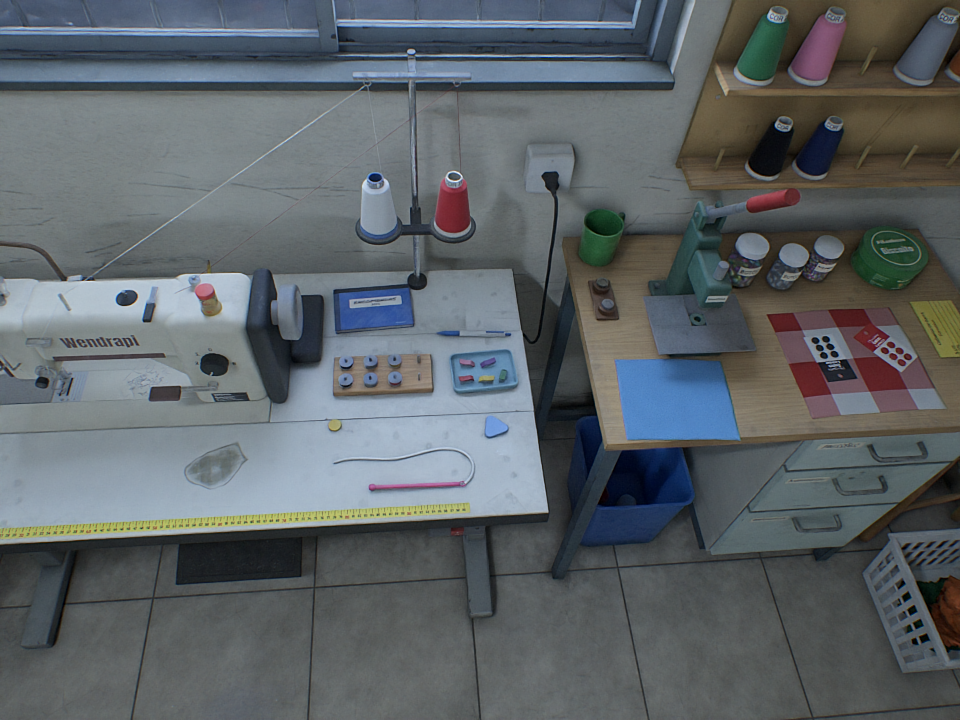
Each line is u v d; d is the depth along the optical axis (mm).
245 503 1154
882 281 1451
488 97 1238
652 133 1332
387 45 1220
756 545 1747
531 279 1637
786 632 1834
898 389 1317
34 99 1166
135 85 1135
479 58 1220
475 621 1804
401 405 1282
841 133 1282
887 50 1220
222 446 1212
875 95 1193
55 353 1113
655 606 1853
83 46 1149
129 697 1654
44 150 1246
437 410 1280
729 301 1345
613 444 1216
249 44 1171
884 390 1314
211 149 1274
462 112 1258
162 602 1785
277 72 1166
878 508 1613
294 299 1121
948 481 2107
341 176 1349
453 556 1900
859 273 1478
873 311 1428
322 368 1319
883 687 1768
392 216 1223
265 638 1749
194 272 1523
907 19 1176
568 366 1943
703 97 1263
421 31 1212
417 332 1381
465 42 1262
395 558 1887
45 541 1100
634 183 1428
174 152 1272
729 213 1158
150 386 1273
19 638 1715
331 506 1160
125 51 1185
